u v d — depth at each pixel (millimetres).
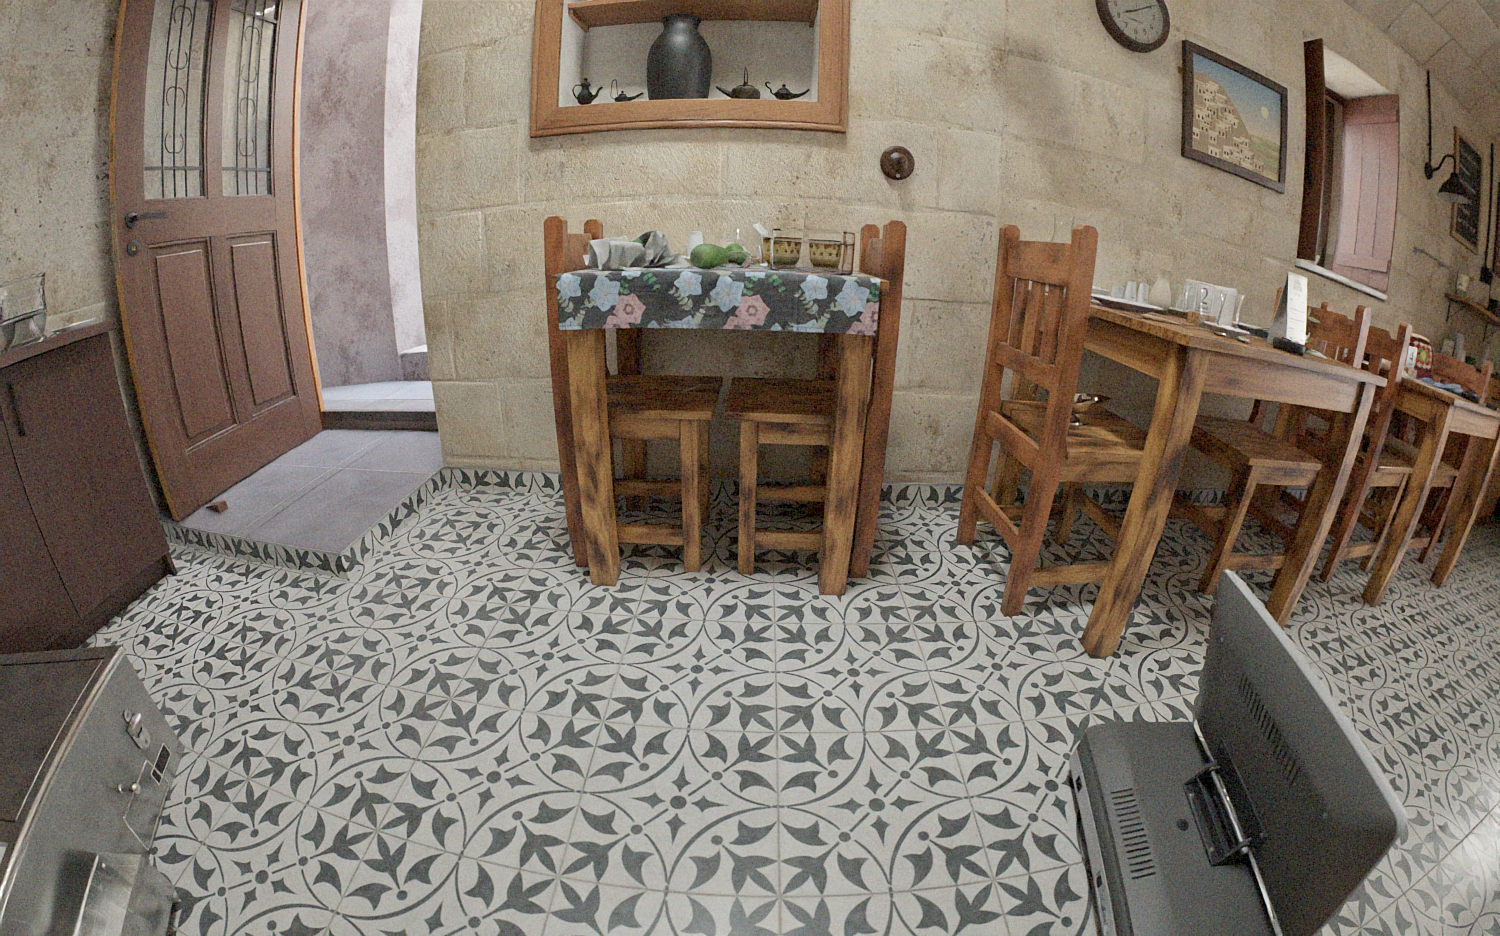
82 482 769
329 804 656
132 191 891
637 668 1090
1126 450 1111
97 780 368
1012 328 1277
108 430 860
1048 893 602
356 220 2245
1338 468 914
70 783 307
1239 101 1226
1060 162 1398
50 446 660
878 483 1323
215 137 1183
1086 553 1535
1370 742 664
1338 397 851
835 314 1071
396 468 1763
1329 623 1073
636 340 1532
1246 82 1193
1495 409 795
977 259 1527
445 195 1455
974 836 719
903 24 1264
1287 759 404
